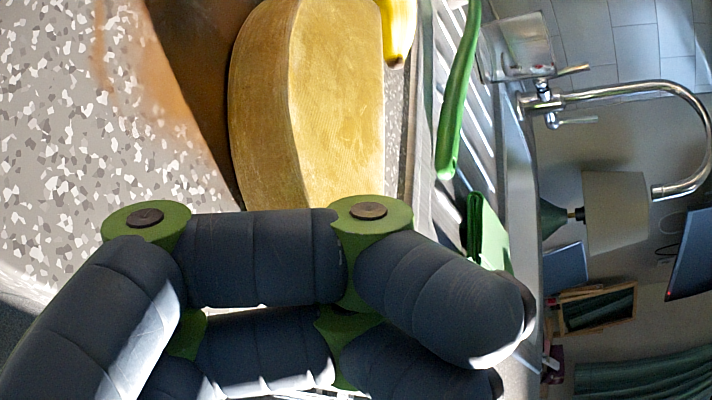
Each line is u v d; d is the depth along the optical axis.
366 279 0.074
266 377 0.079
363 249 0.076
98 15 0.122
